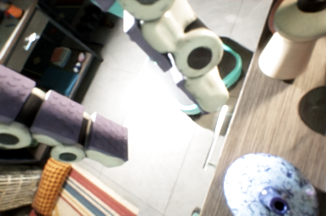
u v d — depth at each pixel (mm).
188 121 1220
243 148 295
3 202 1297
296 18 197
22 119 65
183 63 51
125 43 1722
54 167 1406
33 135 66
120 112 1487
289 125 278
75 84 1593
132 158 1309
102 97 1627
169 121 1278
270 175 200
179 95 1043
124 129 102
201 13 1457
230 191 216
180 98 1034
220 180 294
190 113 1048
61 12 2443
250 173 209
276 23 214
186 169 1128
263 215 191
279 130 282
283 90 297
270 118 292
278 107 292
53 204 1447
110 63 1723
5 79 65
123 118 1455
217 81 62
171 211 1088
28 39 1177
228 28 1313
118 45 1755
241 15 1303
